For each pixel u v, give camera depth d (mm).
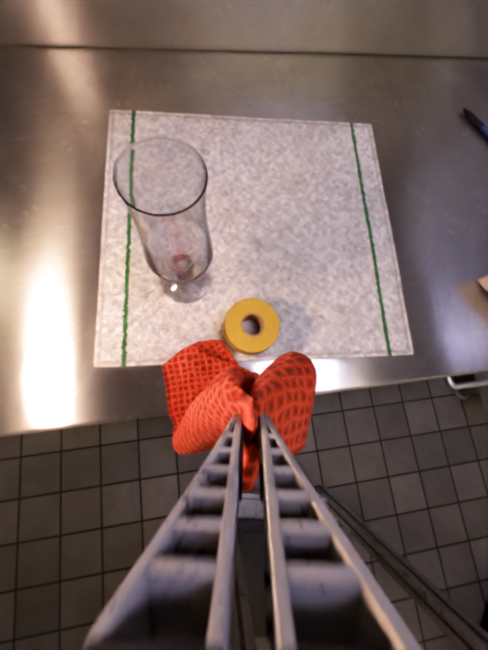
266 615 829
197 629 53
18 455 1075
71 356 342
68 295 359
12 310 348
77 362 342
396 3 442
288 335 372
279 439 99
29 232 372
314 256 402
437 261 427
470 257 434
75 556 1021
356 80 495
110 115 422
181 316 362
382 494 1176
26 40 432
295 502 70
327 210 422
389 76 506
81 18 415
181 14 424
